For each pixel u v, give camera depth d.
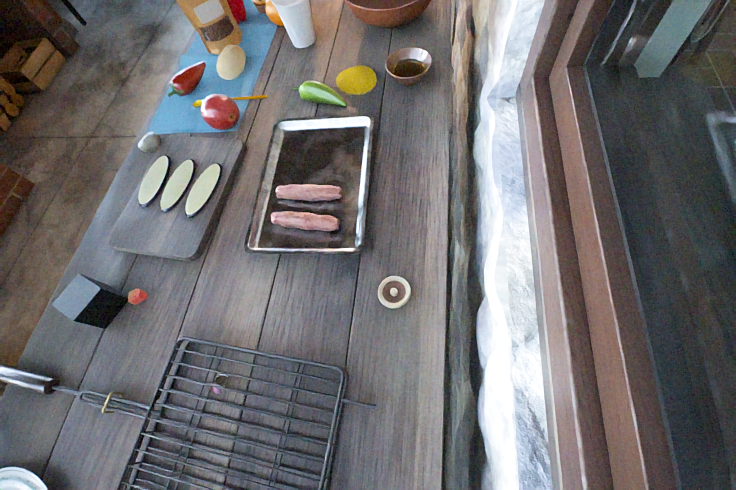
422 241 0.561
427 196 0.598
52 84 2.290
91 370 0.536
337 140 0.680
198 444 0.463
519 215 0.460
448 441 0.983
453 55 1.737
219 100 0.680
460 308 0.859
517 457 0.340
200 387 0.502
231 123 0.708
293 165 0.666
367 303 0.526
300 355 0.504
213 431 0.468
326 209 0.609
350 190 0.621
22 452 0.492
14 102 2.169
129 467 0.444
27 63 2.156
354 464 0.433
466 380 0.717
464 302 0.771
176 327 0.550
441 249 0.550
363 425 0.452
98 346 0.553
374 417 0.454
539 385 0.366
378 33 0.824
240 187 0.664
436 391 0.458
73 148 1.960
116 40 2.430
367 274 0.548
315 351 0.504
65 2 2.439
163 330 0.551
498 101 0.555
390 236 0.573
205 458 0.458
